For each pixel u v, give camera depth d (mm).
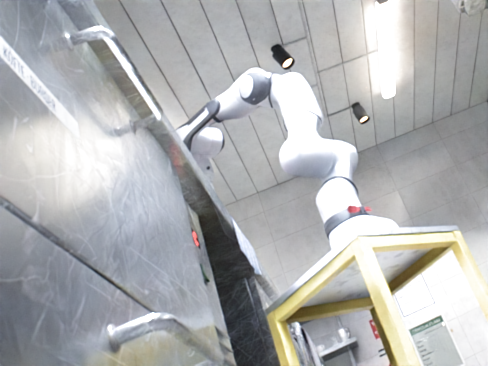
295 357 1471
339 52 4593
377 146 5957
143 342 591
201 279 958
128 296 610
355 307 1698
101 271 552
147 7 3538
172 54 3910
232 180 5396
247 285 1611
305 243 5445
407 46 4888
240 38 4048
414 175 5762
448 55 5235
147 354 590
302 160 1669
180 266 853
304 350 1737
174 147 1054
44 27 642
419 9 4580
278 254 5402
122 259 619
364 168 5831
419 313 5055
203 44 3953
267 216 5609
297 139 1701
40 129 529
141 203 770
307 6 4068
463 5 2994
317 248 5414
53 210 494
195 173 1143
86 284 506
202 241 1209
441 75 5444
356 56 4717
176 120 4439
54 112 578
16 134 477
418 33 4812
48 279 442
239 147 5038
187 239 964
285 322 1520
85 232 546
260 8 3909
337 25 4344
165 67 3975
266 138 5096
